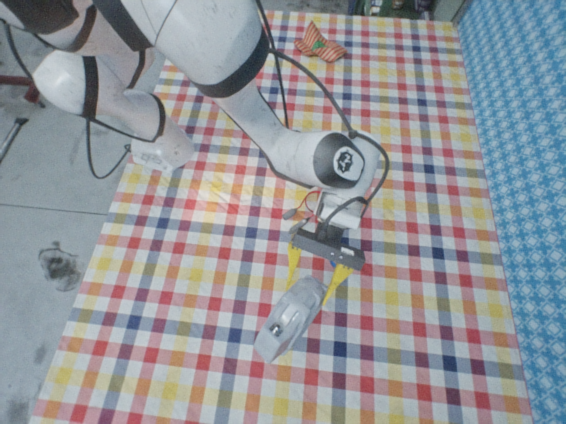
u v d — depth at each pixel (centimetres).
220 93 24.4
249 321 61.4
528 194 60.2
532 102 61.7
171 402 55.7
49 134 181.5
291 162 36.6
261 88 87.5
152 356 58.9
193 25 18.6
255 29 21.6
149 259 66.9
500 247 66.6
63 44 34.0
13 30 221.0
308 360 58.3
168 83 88.7
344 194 38.5
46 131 182.4
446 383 56.5
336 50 88.7
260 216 70.9
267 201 72.5
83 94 43.3
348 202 33.9
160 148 67.7
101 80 44.2
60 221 158.0
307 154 33.0
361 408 55.0
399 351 58.8
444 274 64.8
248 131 36.1
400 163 76.4
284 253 67.1
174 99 86.1
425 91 86.3
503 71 71.8
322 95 86.1
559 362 49.9
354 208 38.8
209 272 65.6
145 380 57.3
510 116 67.8
